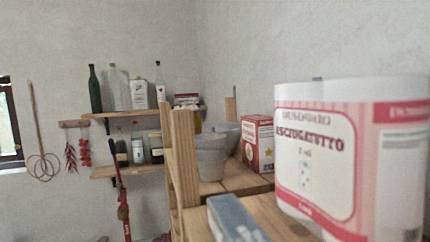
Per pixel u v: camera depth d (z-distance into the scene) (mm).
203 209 441
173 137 436
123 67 1547
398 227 261
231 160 739
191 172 446
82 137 1489
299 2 555
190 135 436
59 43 1433
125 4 1505
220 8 1110
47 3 1392
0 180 1436
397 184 253
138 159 1514
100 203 1611
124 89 1565
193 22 1633
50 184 1513
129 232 1505
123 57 1539
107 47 1507
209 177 566
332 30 466
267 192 545
